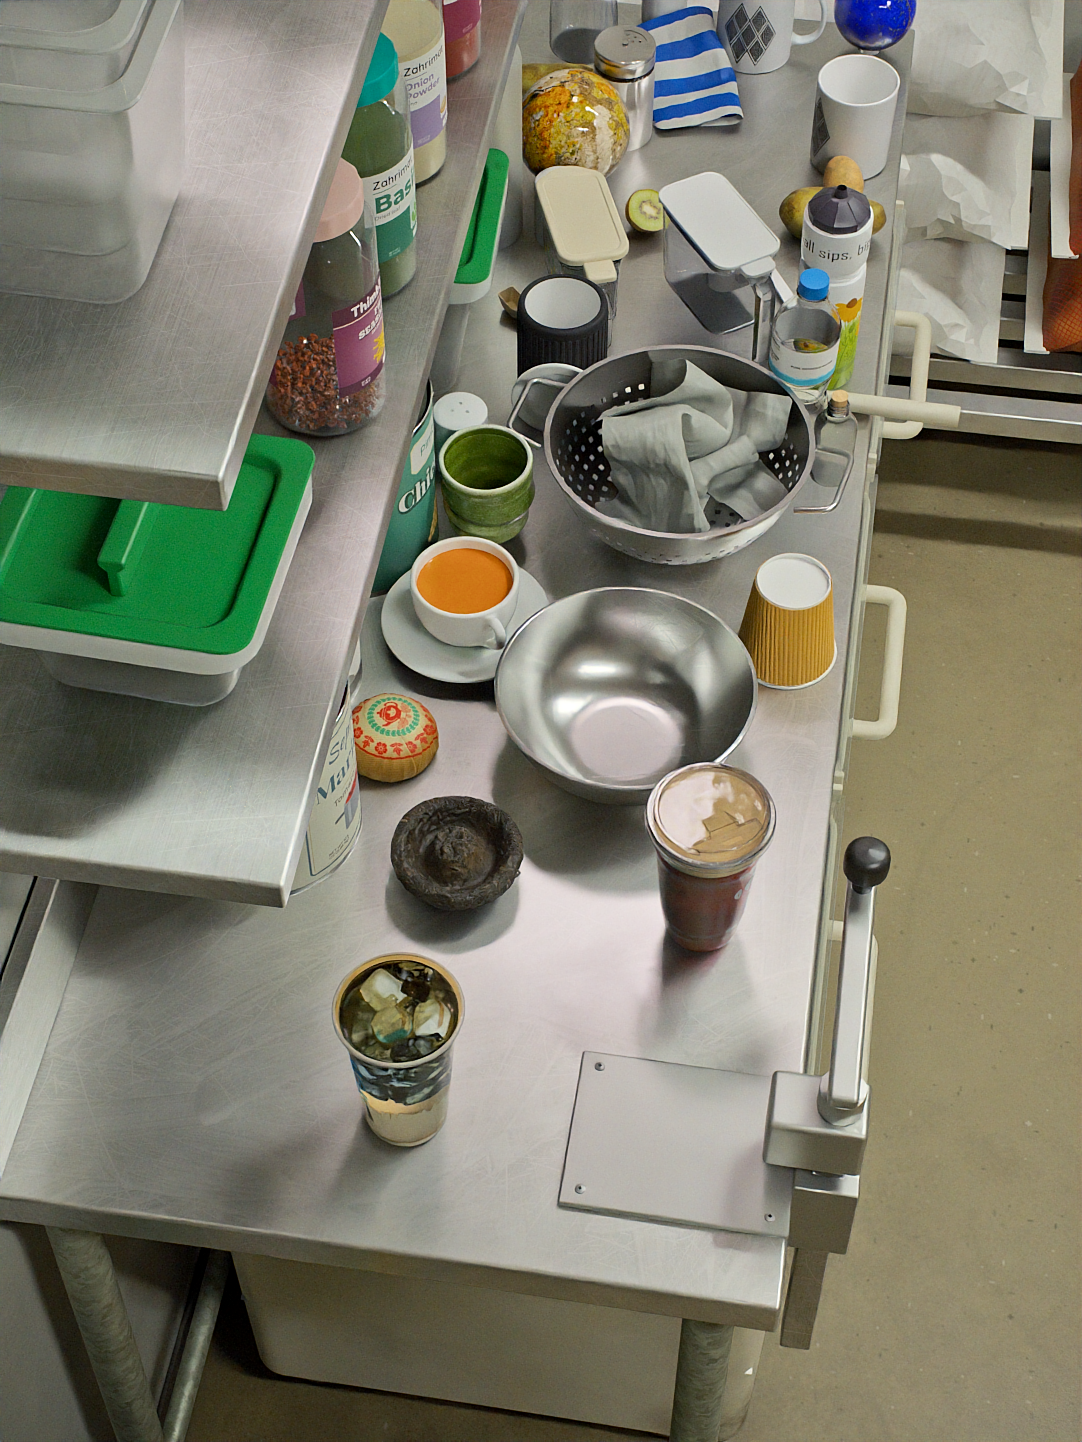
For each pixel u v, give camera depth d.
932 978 2.951
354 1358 2.461
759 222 2.298
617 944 1.915
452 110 1.932
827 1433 2.598
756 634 2.052
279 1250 1.778
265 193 1.317
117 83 1.134
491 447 2.154
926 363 2.680
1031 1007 2.926
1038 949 2.978
